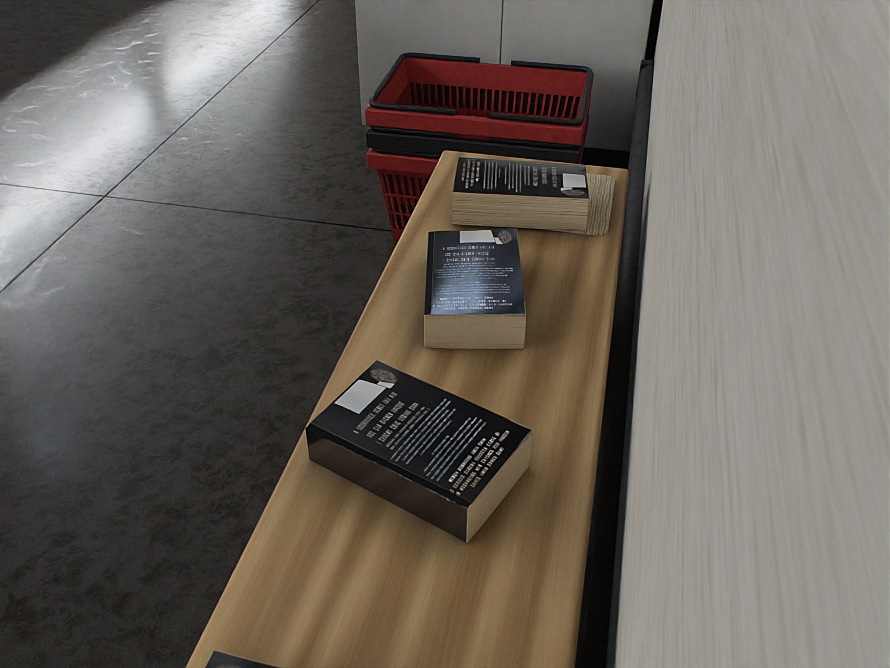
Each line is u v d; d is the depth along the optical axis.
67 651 1.133
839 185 0.197
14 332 1.669
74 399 1.519
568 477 0.782
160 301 1.752
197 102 2.543
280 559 0.709
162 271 1.839
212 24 3.089
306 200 2.084
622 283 1.222
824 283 0.198
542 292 1.011
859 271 0.173
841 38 0.215
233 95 2.586
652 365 0.696
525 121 1.664
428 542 0.723
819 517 0.177
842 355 0.176
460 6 1.974
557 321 0.967
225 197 2.094
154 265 1.857
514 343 0.922
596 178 1.227
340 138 2.356
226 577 1.226
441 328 0.911
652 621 0.447
